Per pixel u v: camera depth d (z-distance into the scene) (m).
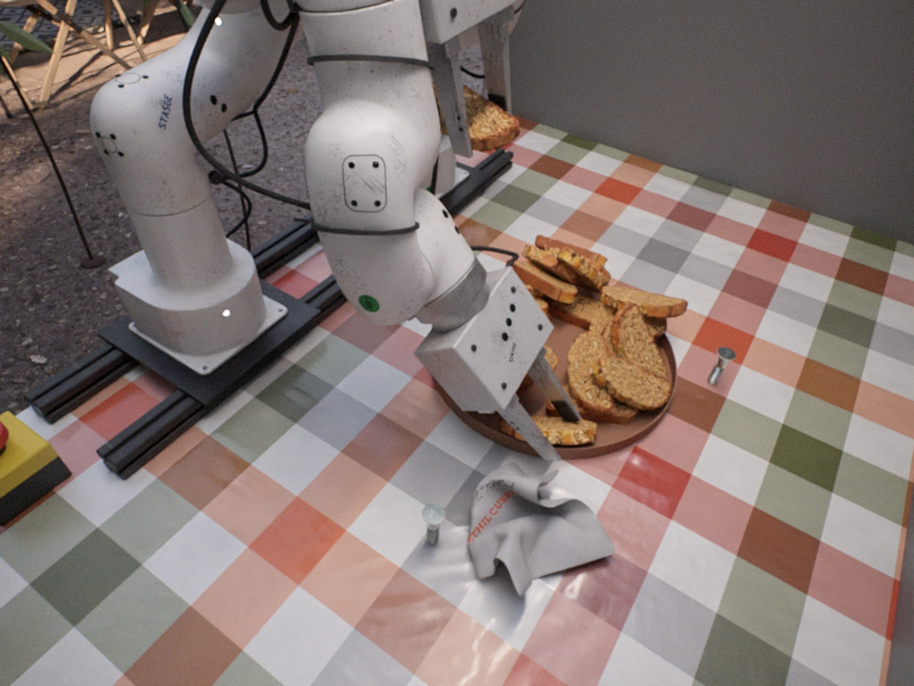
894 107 0.868
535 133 1.165
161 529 0.573
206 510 0.588
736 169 1.036
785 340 0.793
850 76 0.875
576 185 1.039
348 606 0.531
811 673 0.512
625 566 0.568
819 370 0.758
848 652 0.525
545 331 0.592
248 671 0.493
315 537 0.574
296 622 0.520
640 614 0.538
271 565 0.553
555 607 0.539
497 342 0.547
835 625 0.541
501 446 0.656
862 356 0.779
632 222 0.968
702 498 0.623
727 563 0.575
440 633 0.519
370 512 0.594
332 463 0.631
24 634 0.505
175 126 0.528
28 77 3.019
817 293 0.864
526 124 1.189
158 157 0.526
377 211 0.413
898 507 0.627
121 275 0.654
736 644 0.525
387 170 0.403
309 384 0.704
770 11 0.882
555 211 0.980
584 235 0.937
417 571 0.555
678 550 0.582
